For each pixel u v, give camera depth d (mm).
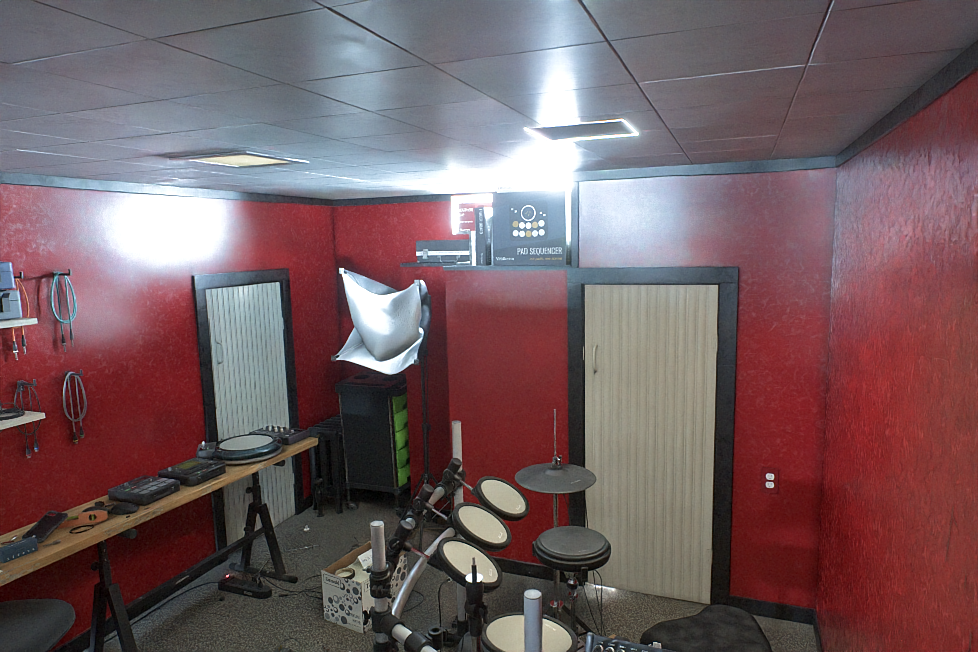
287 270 4053
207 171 2634
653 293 2964
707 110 1598
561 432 3217
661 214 2904
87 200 2818
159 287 3181
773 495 2899
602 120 1699
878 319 1771
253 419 3828
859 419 2000
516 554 3400
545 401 3224
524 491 3333
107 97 1307
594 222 3016
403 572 3146
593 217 3014
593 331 3089
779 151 2437
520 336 3224
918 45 1076
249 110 1466
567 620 2988
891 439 1584
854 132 2010
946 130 1226
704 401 2950
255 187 3413
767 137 2072
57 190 2693
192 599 3244
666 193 2884
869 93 1446
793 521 2884
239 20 879
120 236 2973
